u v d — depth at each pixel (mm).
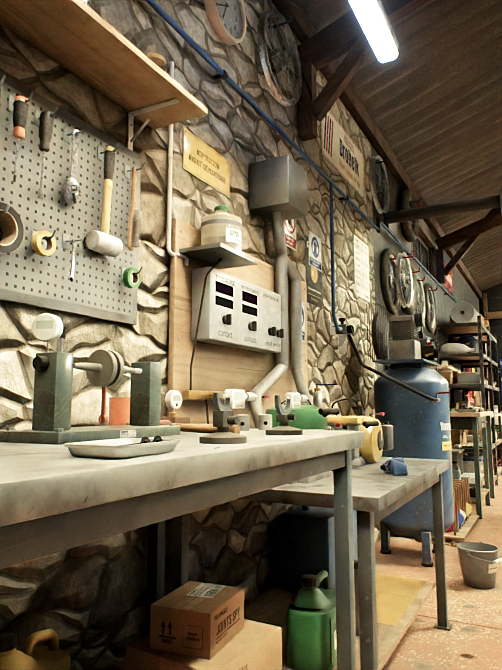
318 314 3251
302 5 3182
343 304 3666
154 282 1899
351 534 1474
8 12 1359
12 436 1065
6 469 627
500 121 5126
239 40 2471
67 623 1479
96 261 1629
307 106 3122
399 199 5223
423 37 3739
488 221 6714
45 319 1127
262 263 2564
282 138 2942
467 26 3778
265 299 2385
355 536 2651
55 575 1454
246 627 1456
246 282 2242
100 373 1206
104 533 683
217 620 1311
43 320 1127
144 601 1755
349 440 1412
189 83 2171
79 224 1578
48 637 1233
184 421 1695
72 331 1558
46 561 1431
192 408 1994
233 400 1089
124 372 1273
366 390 4005
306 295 3014
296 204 2518
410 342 3560
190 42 2101
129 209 1732
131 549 1717
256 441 1102
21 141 1417
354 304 3877
